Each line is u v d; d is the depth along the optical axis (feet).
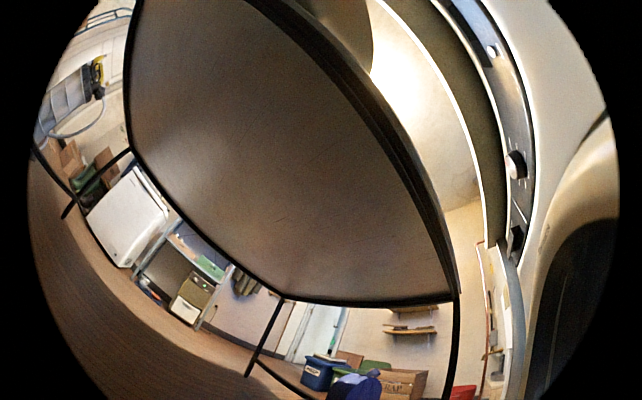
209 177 1.600
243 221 1.937
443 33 0.482
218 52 0.698
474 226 5.054
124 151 1.972
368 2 2.774
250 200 1.581
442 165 5.582
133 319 1.151
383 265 1.581
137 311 1.510
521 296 0.582
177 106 1.083
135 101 1.219
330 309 9.217
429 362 2.728
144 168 2.378
